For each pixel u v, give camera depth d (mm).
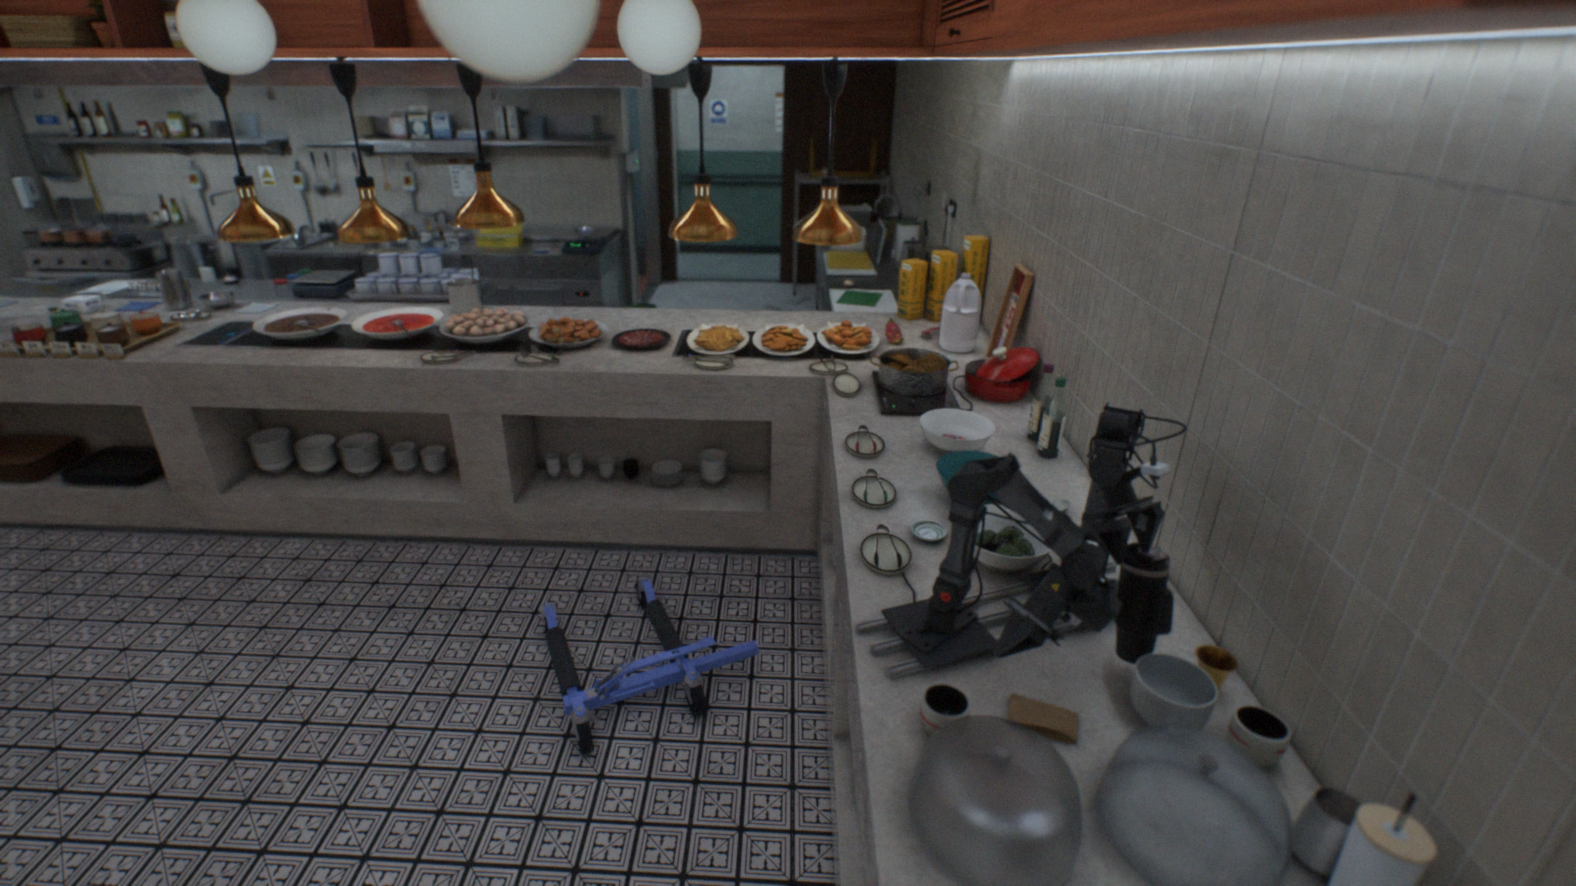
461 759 2445
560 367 3194
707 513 3392
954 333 3318
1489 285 1035
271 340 3511
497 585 3270
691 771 2404
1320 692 1340
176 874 2096
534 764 2428
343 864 2122
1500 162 1024
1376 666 1215
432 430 3718
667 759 2446
